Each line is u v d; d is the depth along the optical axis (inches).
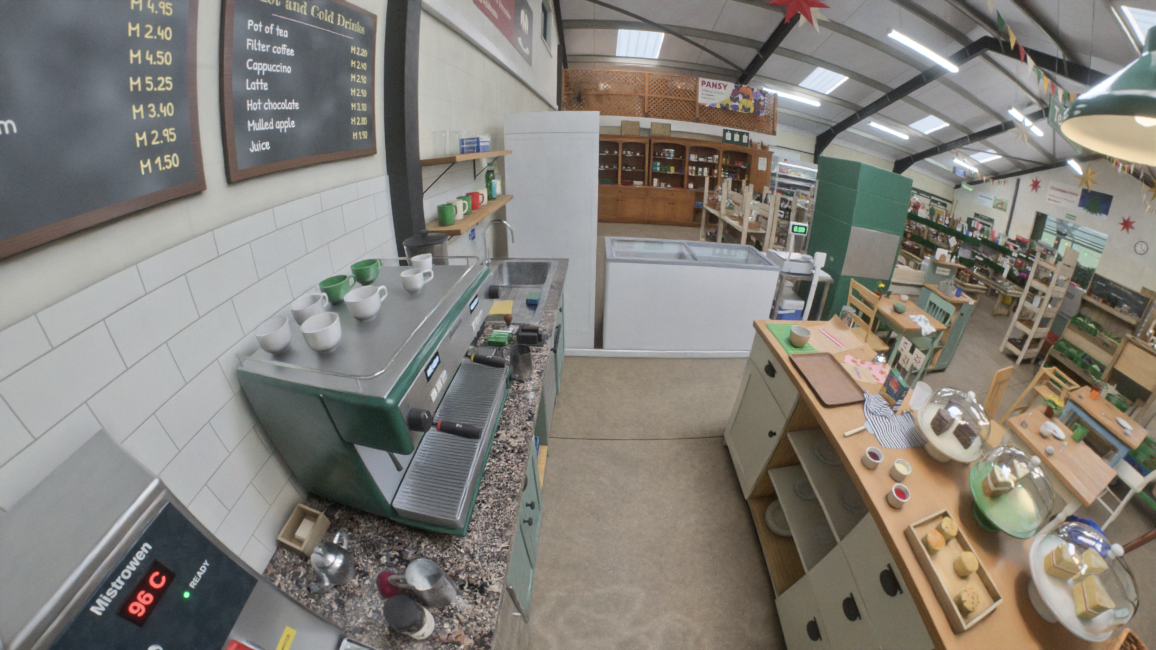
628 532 61.45
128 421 9.11
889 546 21.83
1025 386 77.94
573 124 88.91
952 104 178.63
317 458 22.67
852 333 60.48
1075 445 22.66
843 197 99.11
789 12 72.20
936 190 356.05
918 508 23.74
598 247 237.20
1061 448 24.09
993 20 66.13
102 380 7.55
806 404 50.08
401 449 20.61
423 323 25.43
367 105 36.49
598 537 60.50
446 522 25.66
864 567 24.82
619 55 265.15
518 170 95.19
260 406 20.57
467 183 82.11
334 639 14.24
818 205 116.19
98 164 6.11
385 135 43.56
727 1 168.51
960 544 17.23
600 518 64.77
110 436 6.58
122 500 4.60
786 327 64.34
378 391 19.51
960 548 16.92
